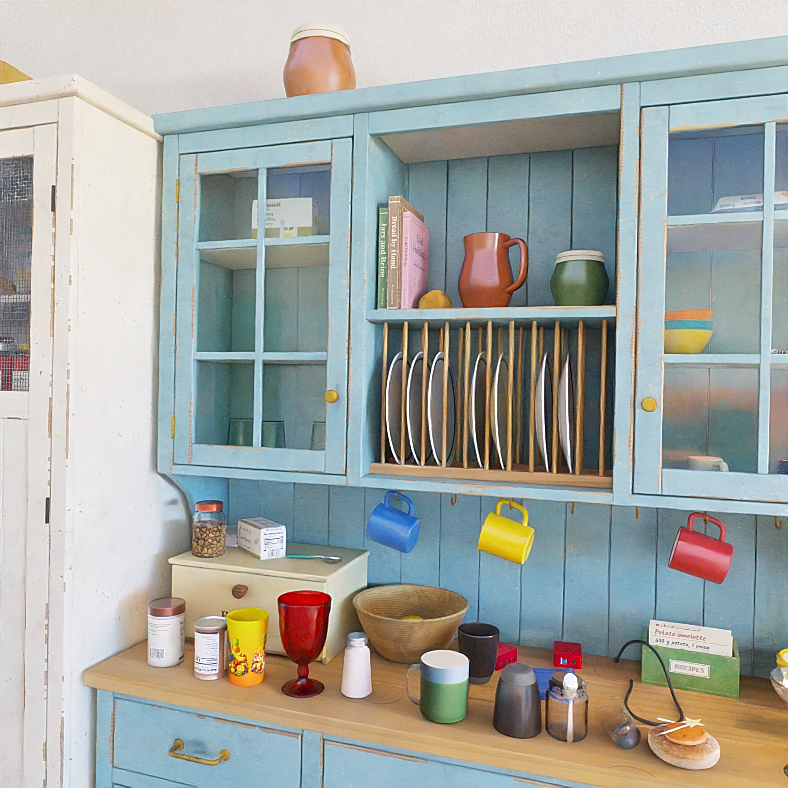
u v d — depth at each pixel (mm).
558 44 1526
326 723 1178
